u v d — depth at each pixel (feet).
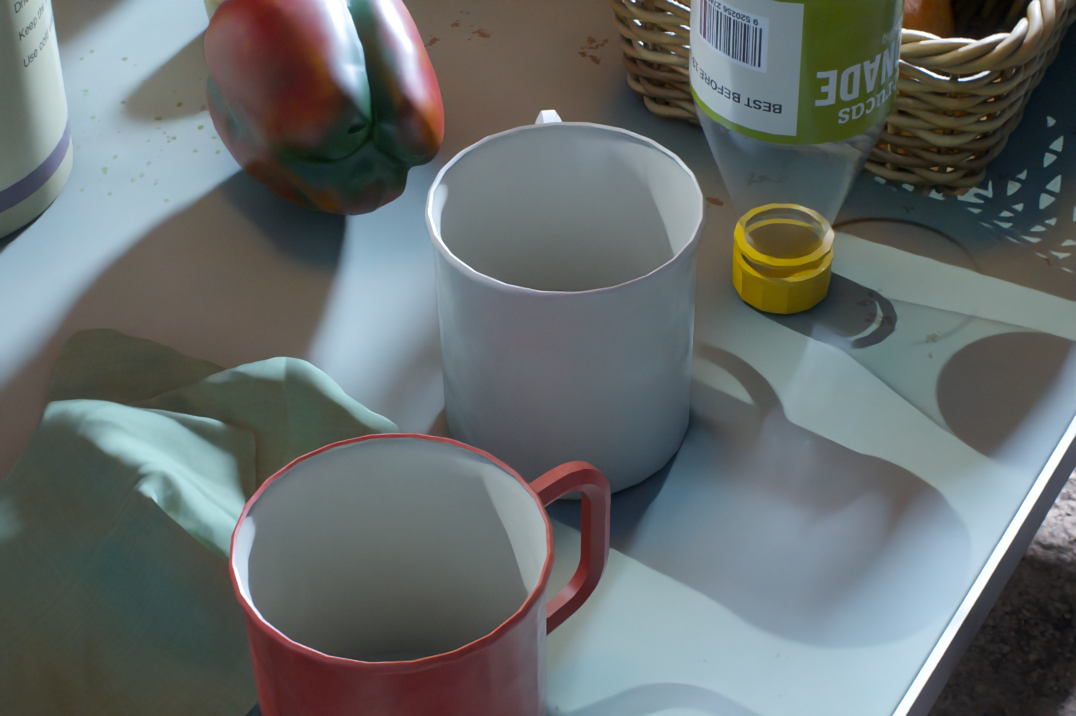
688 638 2.340
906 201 2.823
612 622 2.357
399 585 2.260
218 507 2.391
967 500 2.467
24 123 2.745
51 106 2.791
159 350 2.591
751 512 2.462
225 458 2.473
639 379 2.388
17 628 2.330
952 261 2.743
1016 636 5.370
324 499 2.163
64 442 2.426
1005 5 3.083
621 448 2.439
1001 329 2.657
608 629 2.351
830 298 2.700
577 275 2.595
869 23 2.379
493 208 2.509
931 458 2.512
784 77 2.403
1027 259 2.743
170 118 2.971
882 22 2.393
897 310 2.683
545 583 2.020
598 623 2.357
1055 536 5.591
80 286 2.742
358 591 2.254
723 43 2.416
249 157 2.751
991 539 2.426
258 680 2.097
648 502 2.475
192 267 2.762
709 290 2.714
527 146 2.481
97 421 2.430
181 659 2.291
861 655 2.319
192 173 2.889
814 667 2.309
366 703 1.995
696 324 2.673
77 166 2.905
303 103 2.656
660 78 2.871
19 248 2.794
